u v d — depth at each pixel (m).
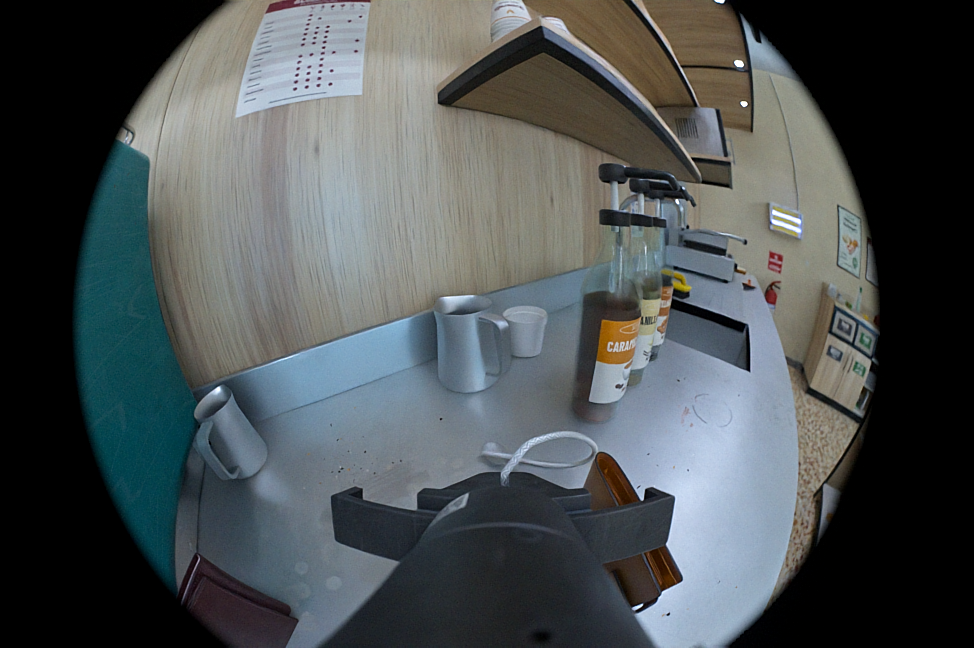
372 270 0.386
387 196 0.363
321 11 0.134
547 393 0.365
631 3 0.179
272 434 0.286
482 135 0.416
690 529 0.128
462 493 0.099
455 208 0.436
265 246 0.275
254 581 0.083
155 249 0.143
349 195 0.328
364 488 0.228
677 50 0.535
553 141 0.516
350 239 0.351
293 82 0.196
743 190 1.352
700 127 0.663
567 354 0.458
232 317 0.266
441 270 0.458
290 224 0.289
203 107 0.111
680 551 0.113
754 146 0.982
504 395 0.371
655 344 0.376
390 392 0.392
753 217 1.360
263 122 0.201
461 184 0.428
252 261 0.268
